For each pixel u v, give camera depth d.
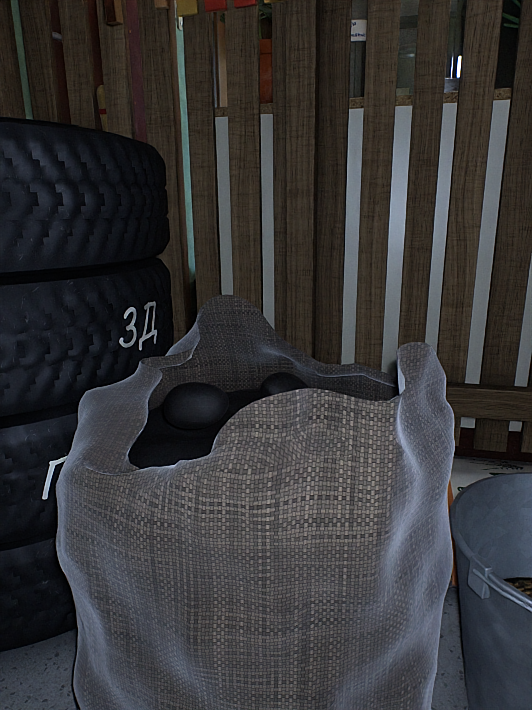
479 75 1.006
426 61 1.020
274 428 0.422
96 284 0.663
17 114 1.220
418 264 1.129
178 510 0.418
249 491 0.400
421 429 0.482
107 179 0.642
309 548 0.409
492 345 1.139
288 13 1.002
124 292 0.701
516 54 0.989
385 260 1.143
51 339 0.628
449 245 1.103
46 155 0.574
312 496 0.413
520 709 0.515
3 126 0.550
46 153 0.573
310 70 1.020
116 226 0.664
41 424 0.651
